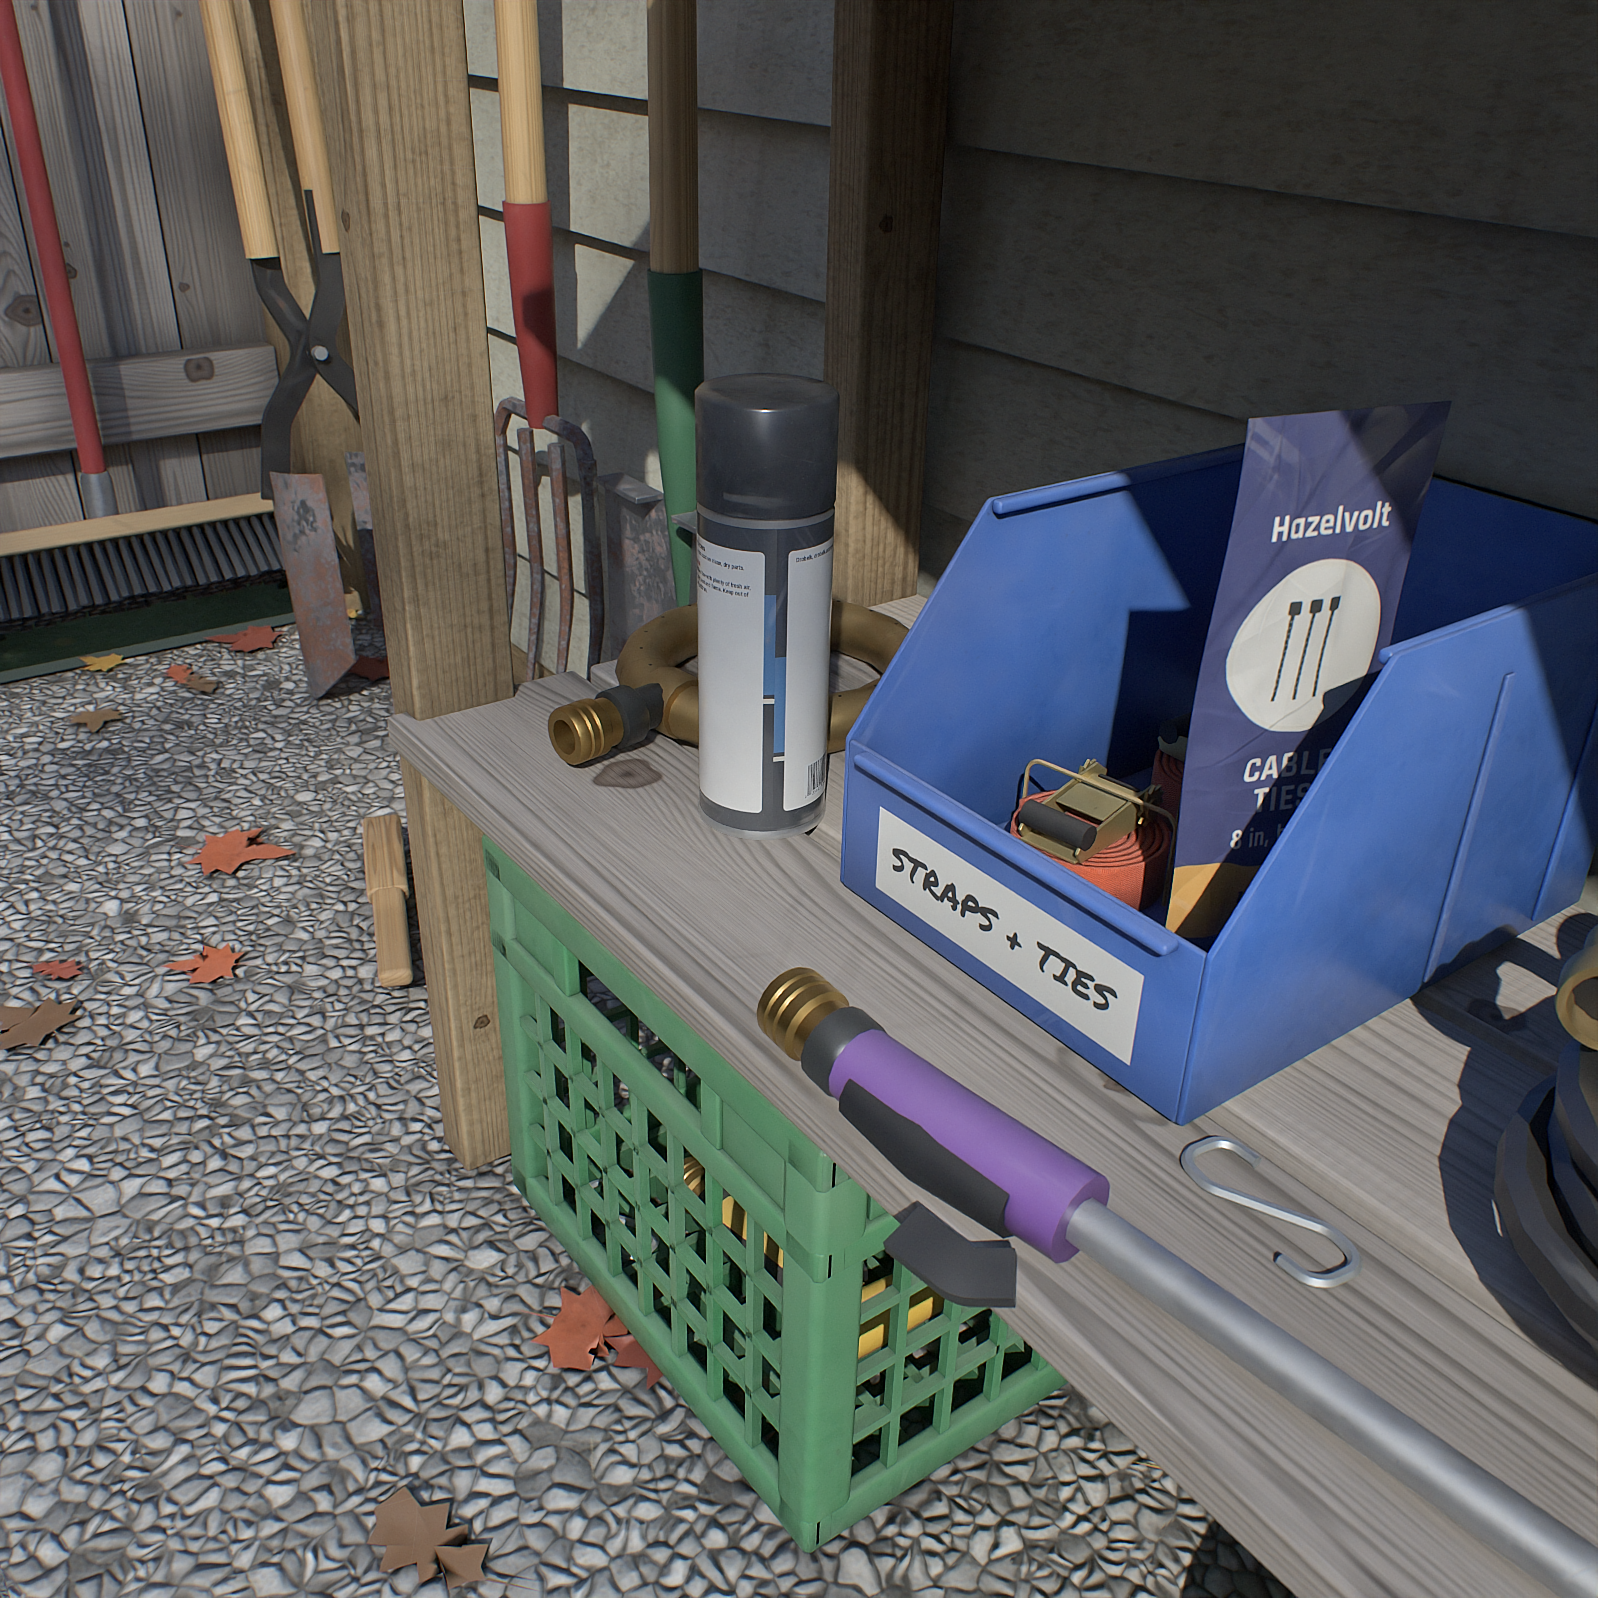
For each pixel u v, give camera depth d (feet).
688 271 3.513
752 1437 2.583
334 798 4.851
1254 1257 1.678
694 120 3.379
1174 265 2.703
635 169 4.031
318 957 4.075
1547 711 1.991
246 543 5.753
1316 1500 1.410
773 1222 2.270
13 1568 2.511
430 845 2.945
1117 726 2.577
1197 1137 1.851
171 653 5.827
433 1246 3.167
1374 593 1.902
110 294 5.492
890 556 3.359
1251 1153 1.807
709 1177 2.435
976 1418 2.673
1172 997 1.794
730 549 2.235
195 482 5.939
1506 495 2.333
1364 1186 1.783
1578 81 2.071
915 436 3.261
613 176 4.122
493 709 2.865
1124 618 2.470
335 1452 2.723
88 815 4.714
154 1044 3.730
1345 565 1.855
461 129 2.422
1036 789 2.513
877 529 3.303
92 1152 3.388
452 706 2.841
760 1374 2.521
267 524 5.750
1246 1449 1.457
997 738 2.399
